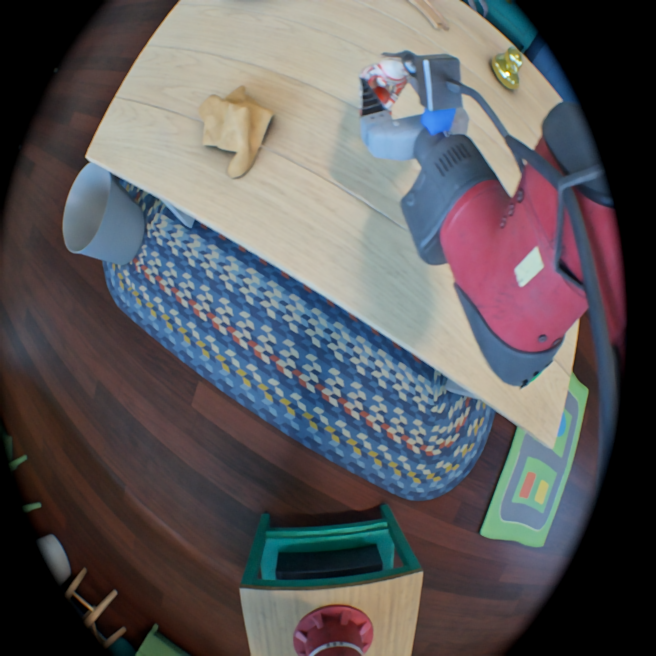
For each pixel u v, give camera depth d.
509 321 0.168
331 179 0.466
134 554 0.951
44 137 1.084
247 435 0.984
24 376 0.997
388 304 0.454
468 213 0.206
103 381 0.996
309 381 0.989
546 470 0.953
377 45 0.485
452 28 0.492
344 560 0.755
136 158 0.473
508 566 0.933
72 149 1.066
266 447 0.982
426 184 0.248
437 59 0.194
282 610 0.562
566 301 0.118
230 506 0.969
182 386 0.994
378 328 0.462
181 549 0.957
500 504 0.947
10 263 1.037
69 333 1.008
